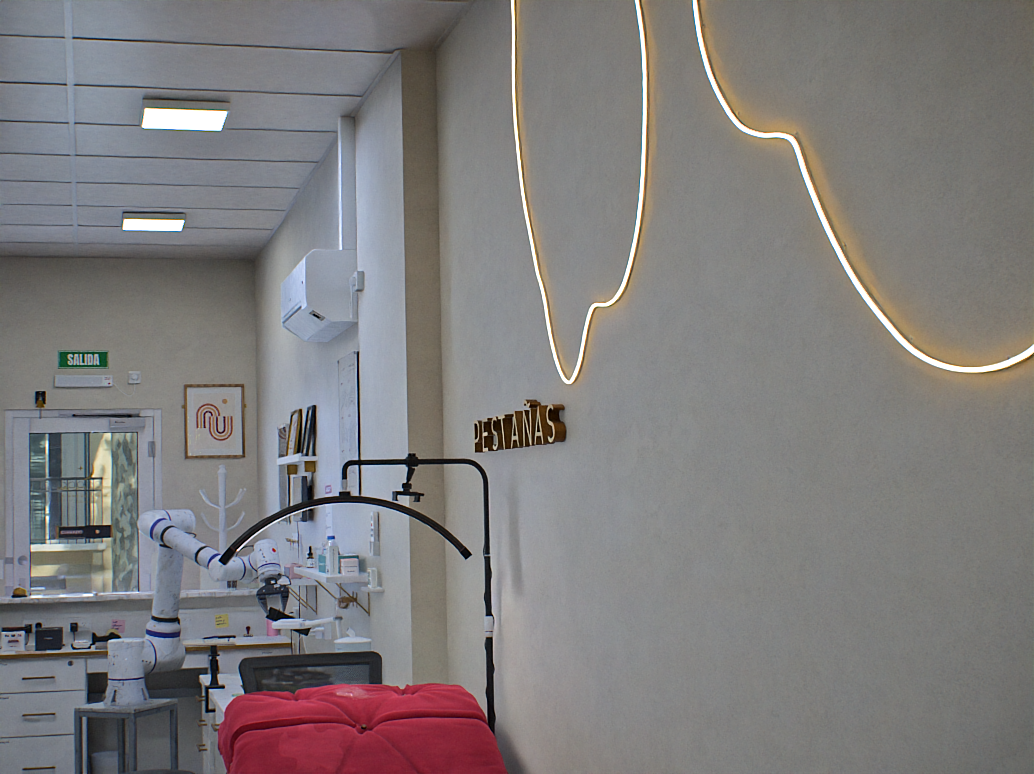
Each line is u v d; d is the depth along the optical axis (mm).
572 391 3919
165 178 7437
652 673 3374
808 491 2642
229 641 8146
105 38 5180
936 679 2244
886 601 2385
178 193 7805
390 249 5584
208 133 6554
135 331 9797
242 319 9970
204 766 6981
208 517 9832
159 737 8458
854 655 2485
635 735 3480
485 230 4759
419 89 5396
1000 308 2083
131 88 5795
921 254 2280
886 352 2382
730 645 2965
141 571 9730
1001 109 2077
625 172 3528
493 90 4659
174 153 6913
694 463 3137
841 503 2527
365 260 6080
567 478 3963
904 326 2329
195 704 8518
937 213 2237
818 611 2608
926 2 2261
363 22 5074
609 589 3649
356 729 4331
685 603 3187
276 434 8930
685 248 3178
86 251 9527
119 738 7346
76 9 4865
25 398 9603
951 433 2204
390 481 5604
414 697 4485
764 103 2805
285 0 4830
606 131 3654
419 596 5275
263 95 5964
